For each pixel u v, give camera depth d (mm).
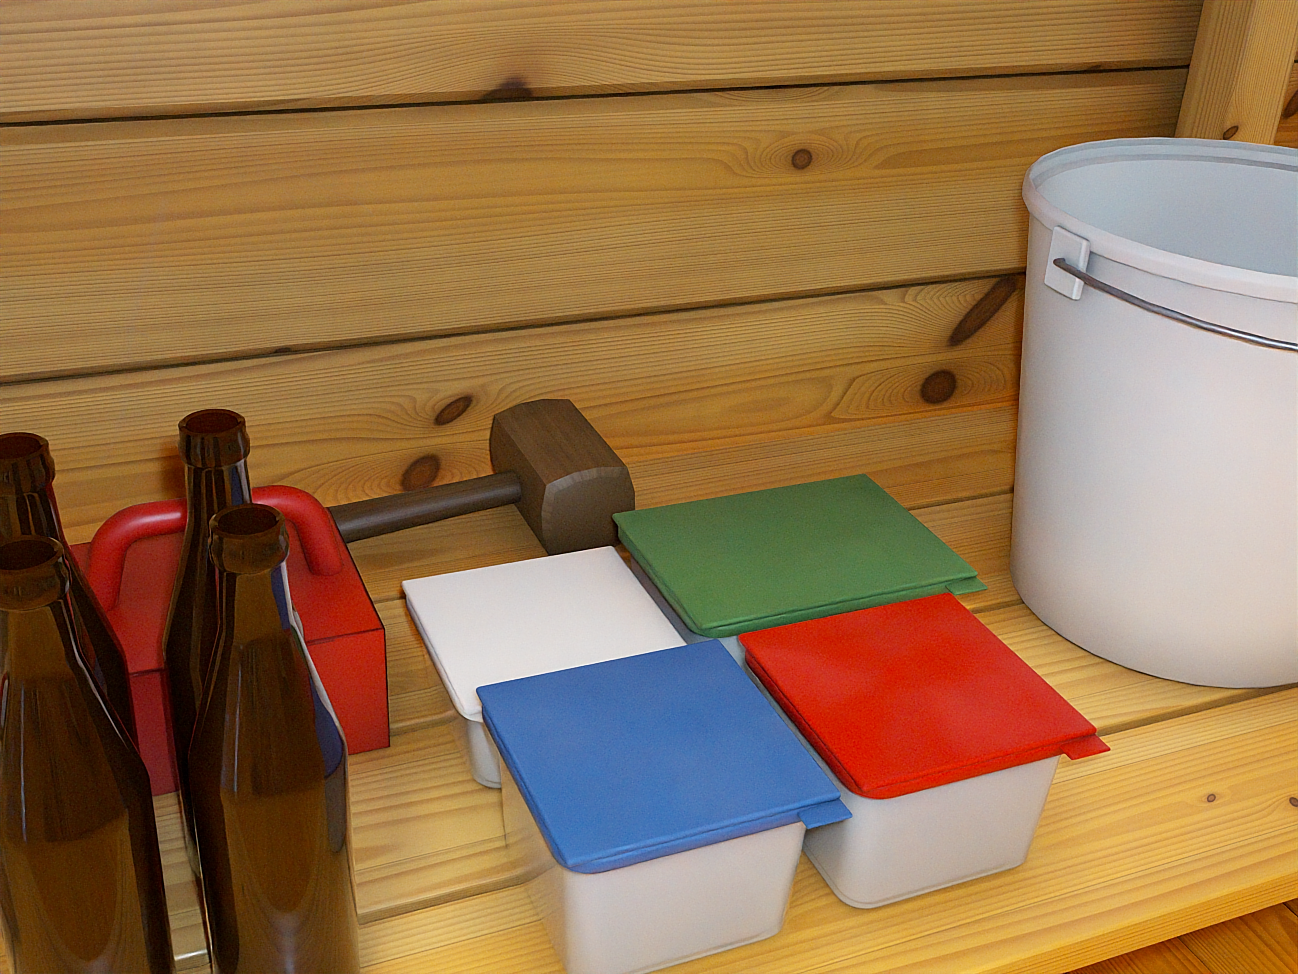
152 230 925
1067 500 862
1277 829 757
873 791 638
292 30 903
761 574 801
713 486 1058
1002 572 972
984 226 1180
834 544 834
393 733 798
